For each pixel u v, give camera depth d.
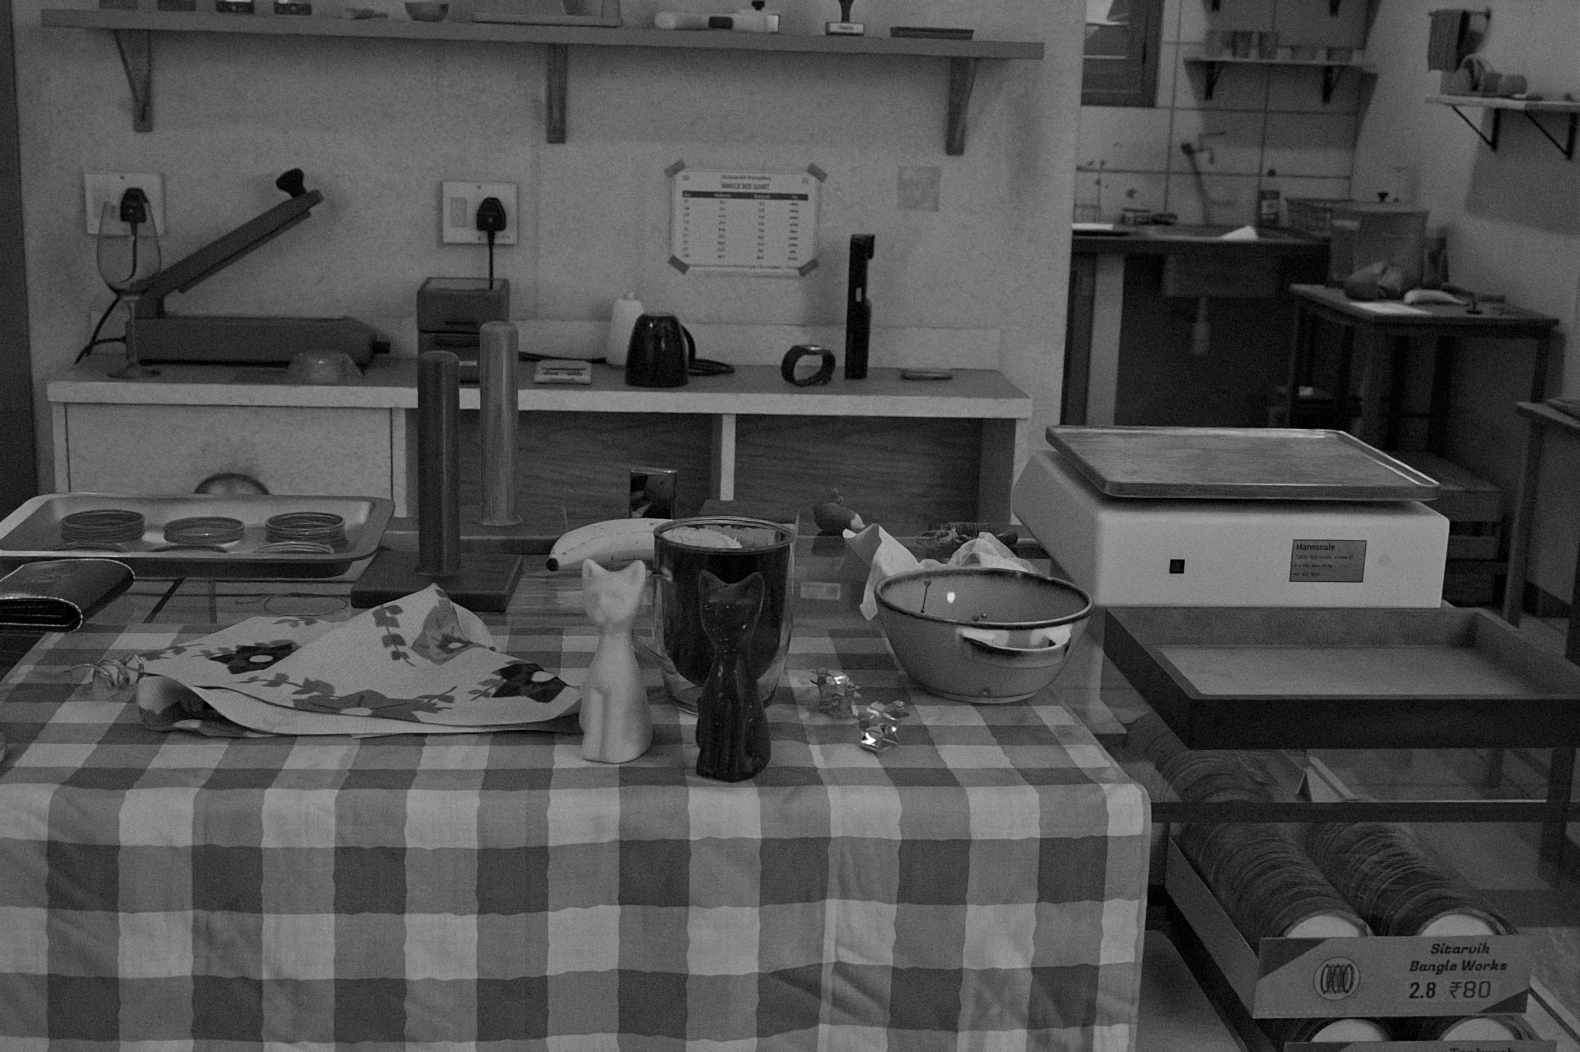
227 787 1.083
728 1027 1.103
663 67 2.869
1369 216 5.630
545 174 2.889
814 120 2.904
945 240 2.961
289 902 1.075
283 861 1.070
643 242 2.924
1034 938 1.116
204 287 2.885
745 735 1.120
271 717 1.192
